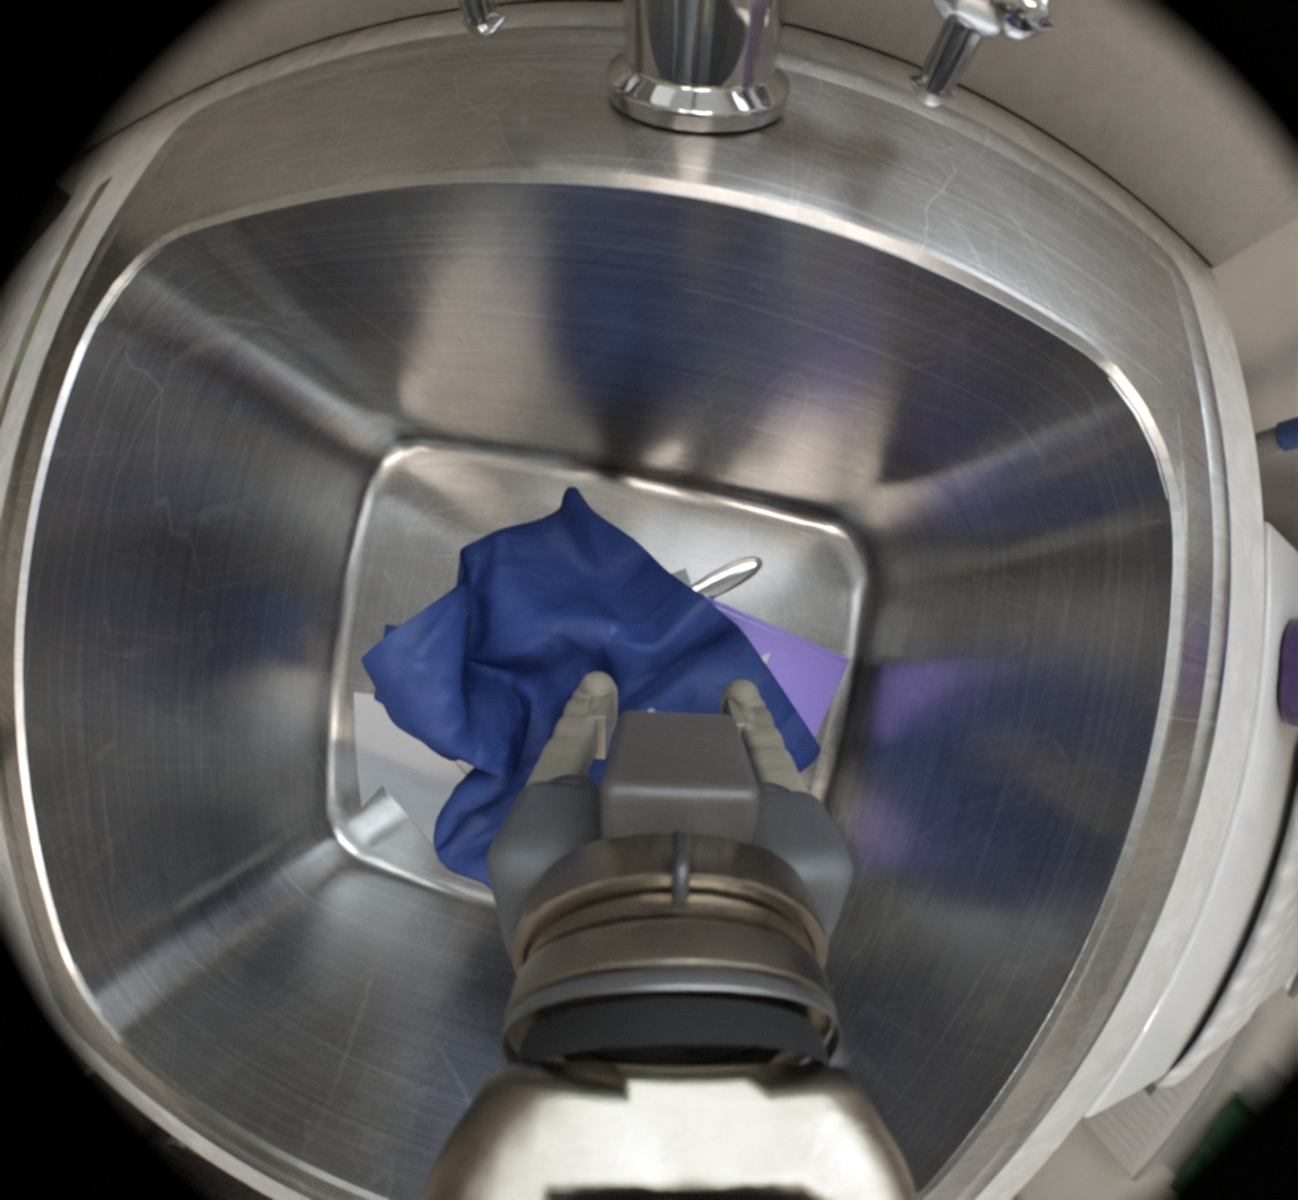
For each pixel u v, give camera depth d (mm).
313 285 102
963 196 77
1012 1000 91
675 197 75
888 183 75
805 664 259
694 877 63
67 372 56
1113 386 83
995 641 156
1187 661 79
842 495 234
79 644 79
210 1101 57
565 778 122
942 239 76
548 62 70
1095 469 105
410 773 256
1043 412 109
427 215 80
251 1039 91
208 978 104
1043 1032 76
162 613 119
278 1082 81
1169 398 81
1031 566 142
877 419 150
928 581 213
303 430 184
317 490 210
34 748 58
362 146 66
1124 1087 137
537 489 268
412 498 261
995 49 64
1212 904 142
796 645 258
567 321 127
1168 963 81
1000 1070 80
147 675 112
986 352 97
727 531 275
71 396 60
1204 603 80
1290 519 221
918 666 208
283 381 153
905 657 222
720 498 273
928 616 208
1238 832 144
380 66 67
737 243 86
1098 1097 138
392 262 96
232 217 65
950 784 162
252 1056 85
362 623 257
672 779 75
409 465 261
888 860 188
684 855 65
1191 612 79
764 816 94
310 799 231
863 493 223
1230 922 145
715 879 63
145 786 108
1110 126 68
